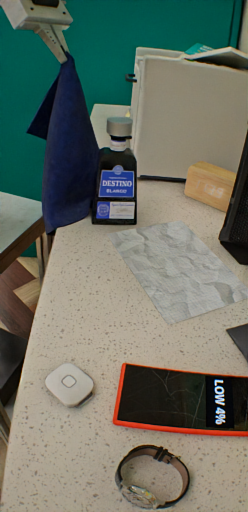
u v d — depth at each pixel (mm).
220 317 427
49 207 562
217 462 270
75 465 263
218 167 659
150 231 576
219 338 398
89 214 607
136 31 1190
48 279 462
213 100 625
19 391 321
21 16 416
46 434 286
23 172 1582
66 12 494
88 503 232
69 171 557
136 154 703
